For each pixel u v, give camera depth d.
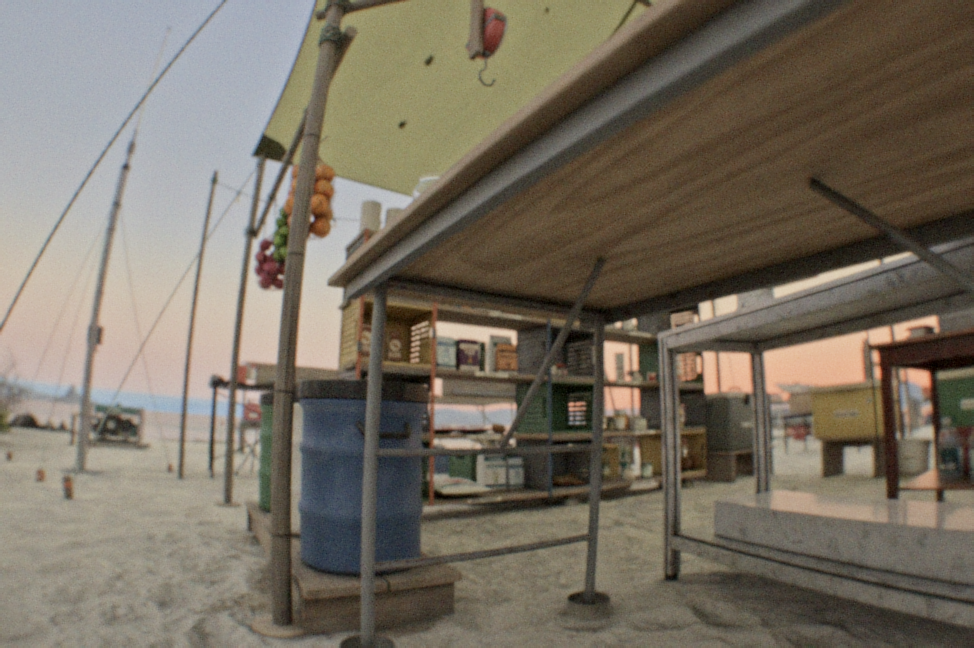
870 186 0.562
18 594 0.853
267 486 1.787
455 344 2.840
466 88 2.551
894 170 0.516
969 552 0.656
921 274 0.754
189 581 1.199
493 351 2.953
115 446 5.273
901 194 0.574
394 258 0.805
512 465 2.890
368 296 2.394
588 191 0.626
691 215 0.688
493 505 2.915
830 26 0.316
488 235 0.779
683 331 1.438
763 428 1.574
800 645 0.836
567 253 0.859
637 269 0.941
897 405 3.225
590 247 0.828
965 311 1.368
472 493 2.489
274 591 0.984
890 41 0.318
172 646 0.803
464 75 2.485
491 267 0.938
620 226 0.736
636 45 0.364
